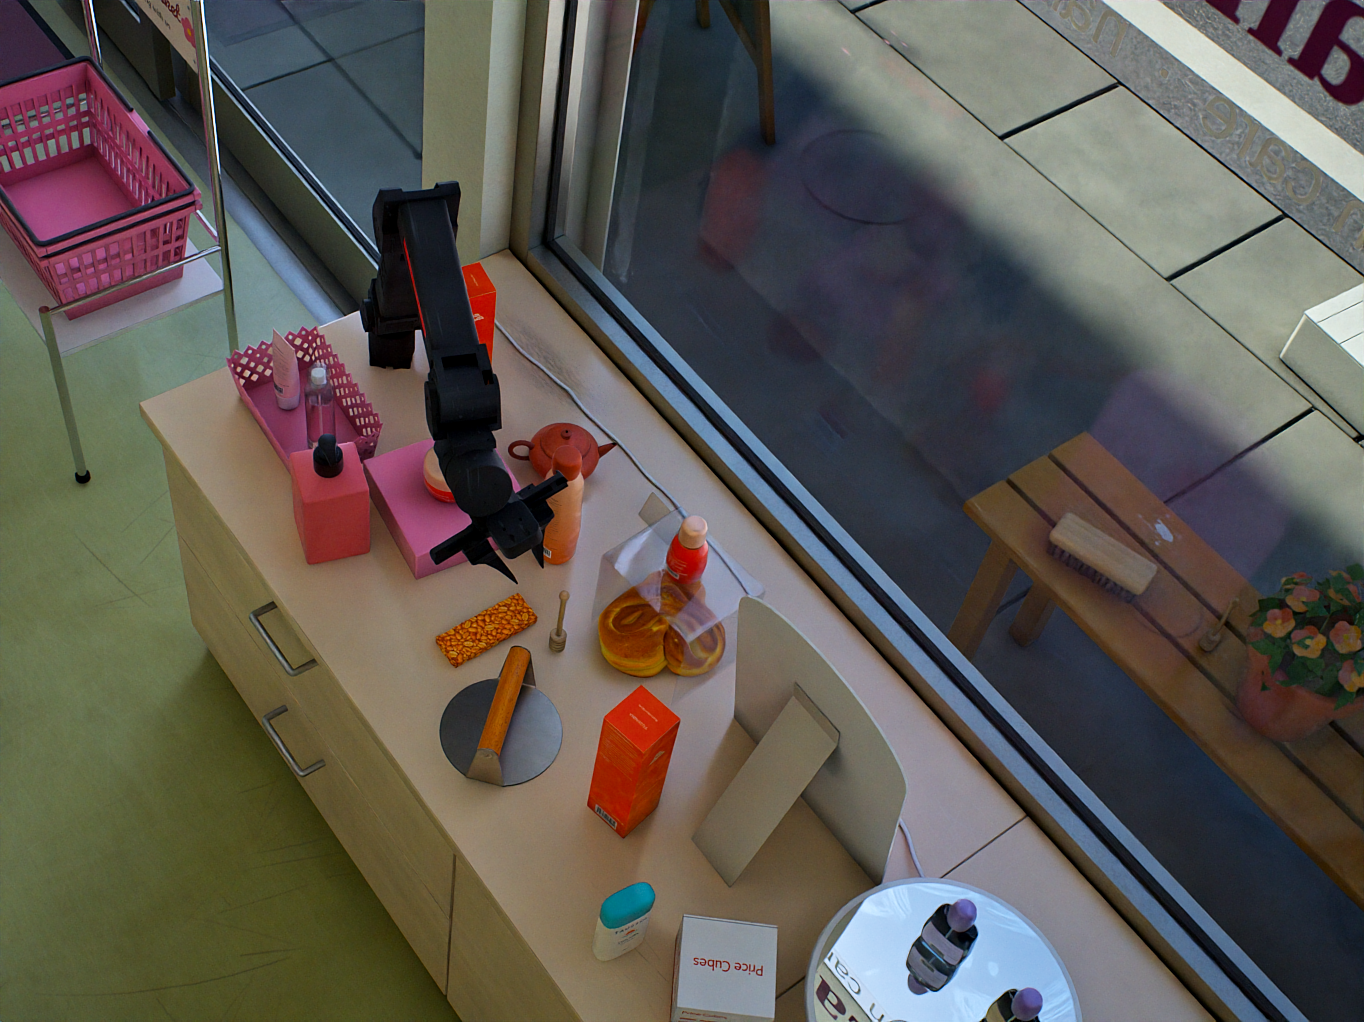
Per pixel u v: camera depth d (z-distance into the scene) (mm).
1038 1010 1631
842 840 1872
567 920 1786
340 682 1927
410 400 2198
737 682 1880
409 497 2039
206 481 2076
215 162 2472
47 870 2367
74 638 2600
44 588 2648
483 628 1980
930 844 1898
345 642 1960
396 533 2034
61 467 2794
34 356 2931
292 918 2371
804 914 1826
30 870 2364
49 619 2615
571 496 1964
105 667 2576
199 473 2082
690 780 1908
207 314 3043
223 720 2547
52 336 2511
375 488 2053
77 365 2931
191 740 2520
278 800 2479
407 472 2062
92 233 2458
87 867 2378
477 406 1747
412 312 2107
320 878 2413
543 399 2229
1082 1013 1798
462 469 1724
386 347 2192
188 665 2597
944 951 1728
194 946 2328
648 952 1776
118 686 2559
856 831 1811
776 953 1731
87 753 2485
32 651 2576
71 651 2585
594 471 2165
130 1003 2269
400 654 1960
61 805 2429
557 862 1826
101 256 2656
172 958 2314
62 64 2660
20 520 2720
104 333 2592
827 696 1655
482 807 1854
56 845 2392
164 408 2137
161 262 2624
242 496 2069
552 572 2060
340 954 2348
